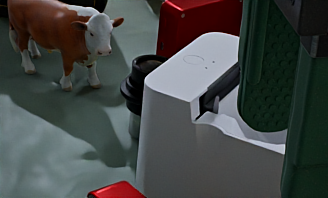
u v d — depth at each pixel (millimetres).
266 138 641
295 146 302
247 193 563
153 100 570
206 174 573
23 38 773
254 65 353
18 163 655
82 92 761
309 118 293
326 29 266
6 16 882
